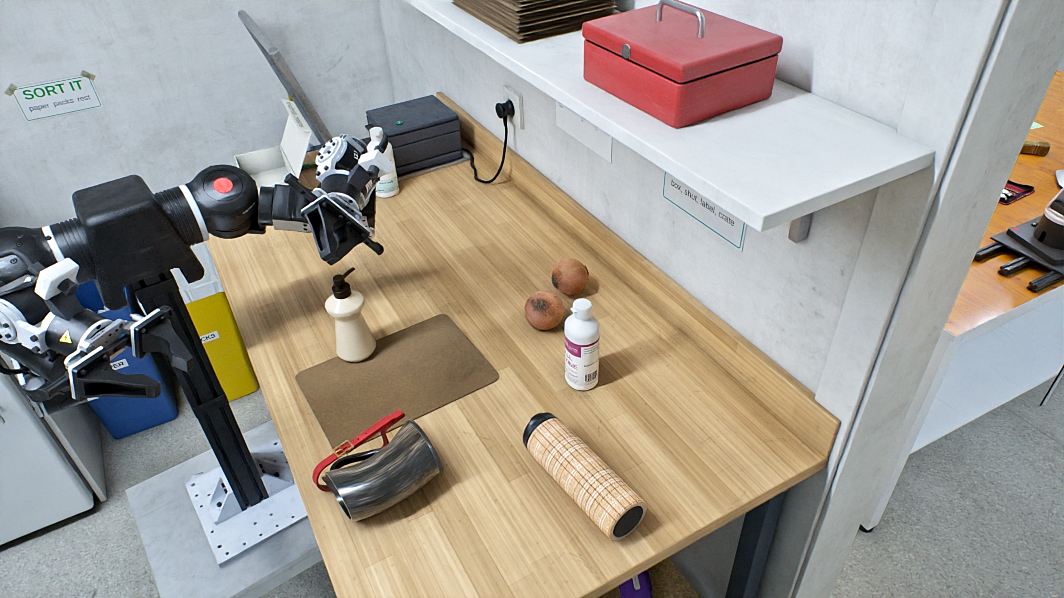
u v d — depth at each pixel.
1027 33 0.716
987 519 2.010
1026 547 1.941
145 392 0.790
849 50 0.856
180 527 1.539
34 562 2.030
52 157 2.141
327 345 1.364
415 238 1.642
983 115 0.759
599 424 1.181
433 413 1.216
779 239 1.066
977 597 1.838
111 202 1.091
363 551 1.016
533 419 1.106
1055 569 1.890
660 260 1.371
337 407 1.233
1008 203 1.893
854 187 0.750
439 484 1.100
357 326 1.279
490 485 1.095
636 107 0.906
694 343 1.326
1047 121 2.254
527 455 1.137
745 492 1.067
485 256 1.574
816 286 1.031
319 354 1.345
